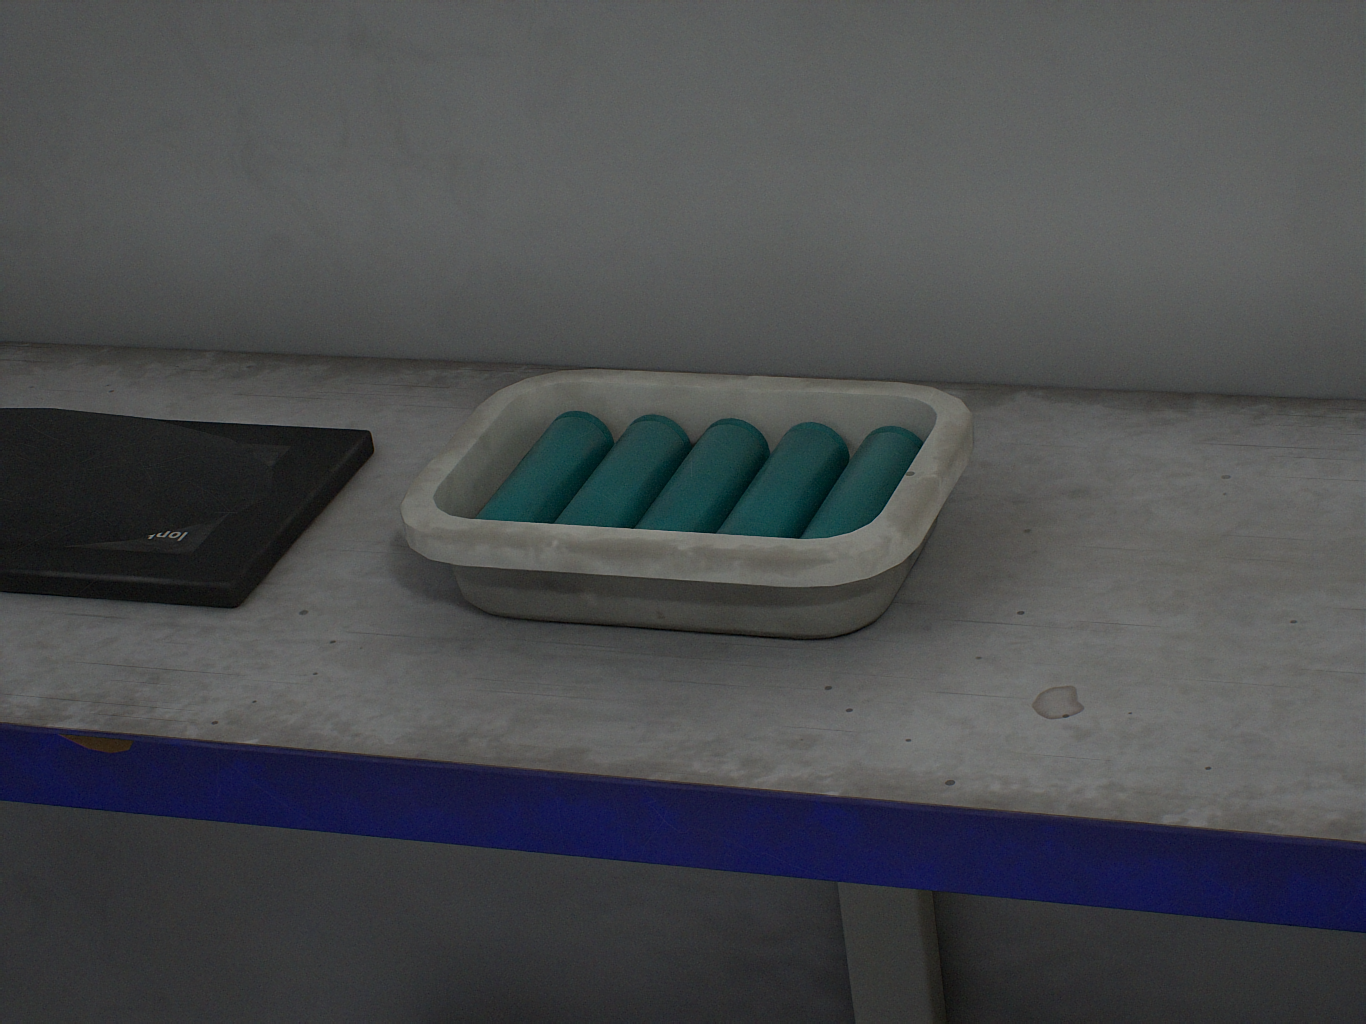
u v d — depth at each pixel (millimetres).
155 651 867
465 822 808
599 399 901
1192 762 764
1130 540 854
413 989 1119
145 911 1143
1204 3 868
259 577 890
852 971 1037
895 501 823
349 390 986
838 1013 1064
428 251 982
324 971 1129
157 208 1007
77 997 1173
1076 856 754
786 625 827
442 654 848
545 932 1089
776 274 947
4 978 1181
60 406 1001
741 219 943
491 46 943
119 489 926
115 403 998
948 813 760
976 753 778
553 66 940
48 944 1166
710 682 820
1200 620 817
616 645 841
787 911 1052
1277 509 858
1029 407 924
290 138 980
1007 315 929
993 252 921
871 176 923
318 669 849
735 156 934
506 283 978
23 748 845
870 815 767
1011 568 849
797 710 804
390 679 840
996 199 914
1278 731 771
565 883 1076
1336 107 869
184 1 970
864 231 932
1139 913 1008
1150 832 744
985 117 903
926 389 873
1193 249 901
